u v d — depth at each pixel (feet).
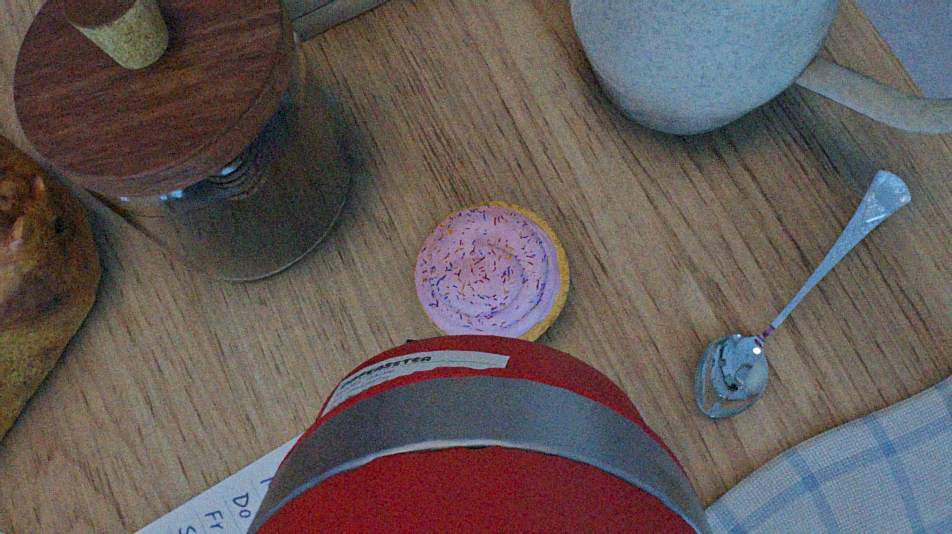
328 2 1.182
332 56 1.225
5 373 1.003
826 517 0.953
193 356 1.089
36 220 0.938
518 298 0.918
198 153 0.754
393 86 1.199
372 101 1.193
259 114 0.788
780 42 0.841
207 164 0.778
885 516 0.948
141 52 0.761
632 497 0.290
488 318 0.915
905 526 0.941
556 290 0.969
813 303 1.047
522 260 0.926
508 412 0.329
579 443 0.315
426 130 1.171
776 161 1.115
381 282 1.102
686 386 1.026
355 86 1.204
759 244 1.079
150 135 0.761
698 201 1.105
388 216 1.132
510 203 1.125
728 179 1.112
